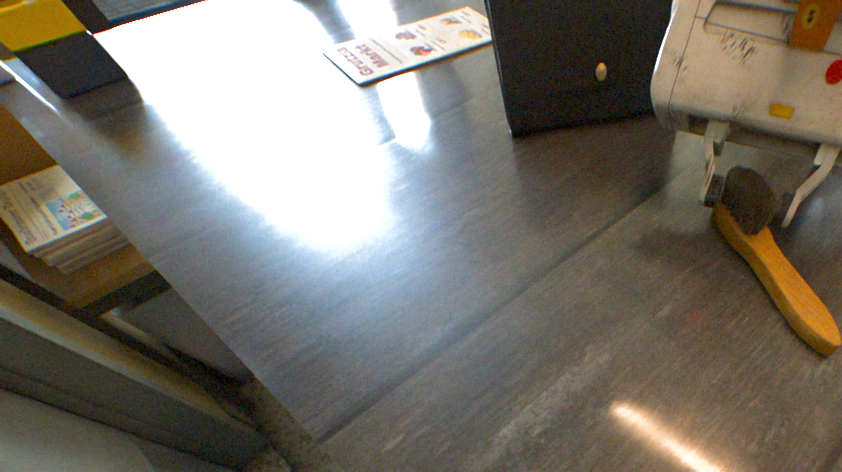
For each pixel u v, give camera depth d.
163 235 0.274
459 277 0.261
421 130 0.337
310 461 0.992
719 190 0.266
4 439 0.511
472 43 0.405
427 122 0.343
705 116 0.244
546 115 0.326
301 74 0.376
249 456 0.980
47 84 0.339
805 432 0.214
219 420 0.869
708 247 0.278
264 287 0.254
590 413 0.217
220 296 0.250
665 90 0.243
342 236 0.277
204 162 0.312
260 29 0.417
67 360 0.627
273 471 0.978
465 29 0.419
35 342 0.589
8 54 1.334
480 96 0.364
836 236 0.285
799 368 0.233
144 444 0.752
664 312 0.250
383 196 0.297
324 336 0.238
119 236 0.729
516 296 0.254
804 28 0.202
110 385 0.687
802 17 0.199
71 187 0.742
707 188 0.263
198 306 0.246
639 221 0.289
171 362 0.853
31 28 0.318
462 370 0.228
